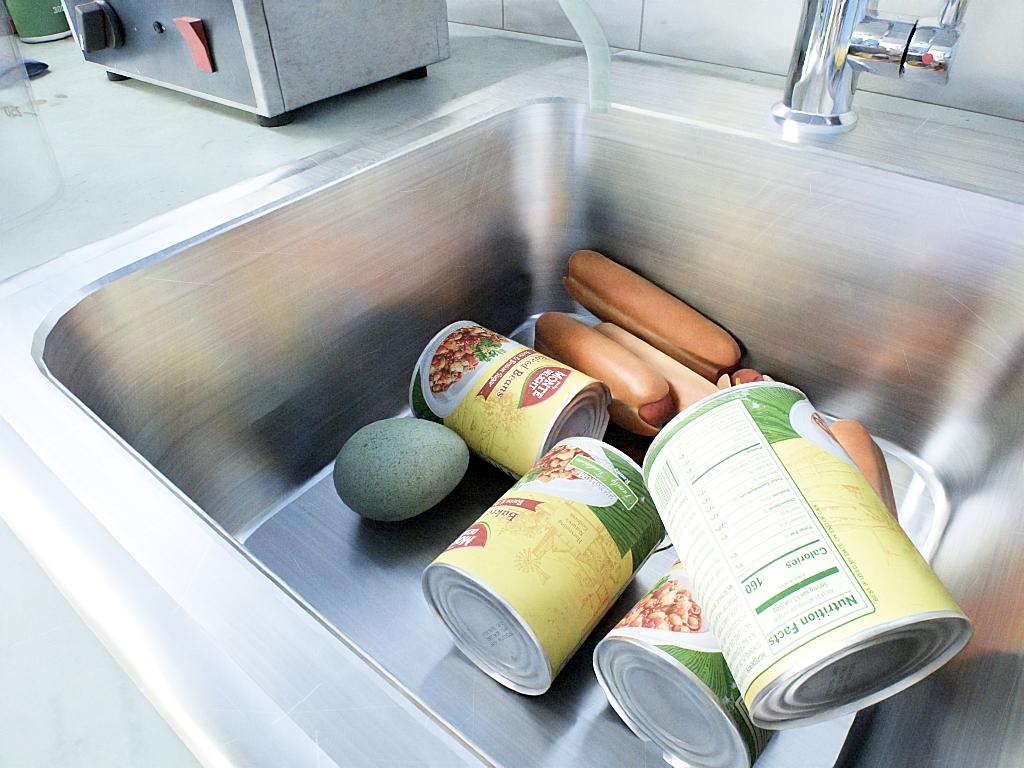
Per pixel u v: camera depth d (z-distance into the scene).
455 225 0.460
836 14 0.371
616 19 0.571
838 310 0.424
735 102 0.455
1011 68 0.418
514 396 0.384
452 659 0.336
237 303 0.350
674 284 0.492
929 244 0.373
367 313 0.424
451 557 0.298
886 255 0.390
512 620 0.283
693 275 0.478
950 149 0.386
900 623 0.188
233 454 0.380
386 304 0.434
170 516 0.188
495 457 0.397
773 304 0.450
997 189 0.343
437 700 0.320
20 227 0.342
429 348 0.420
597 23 0.583
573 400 0.383
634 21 0.562
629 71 0.518
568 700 0.318
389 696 0.148
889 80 0.466
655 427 0.408
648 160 0.459
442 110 0.451
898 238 0.382
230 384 0.363
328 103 0.483
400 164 0.404
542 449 0.376
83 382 0.286
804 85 0.401
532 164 0.493
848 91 0.398
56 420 0.221
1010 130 0.417
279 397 0.392
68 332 0.281
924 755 0.207
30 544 0.182
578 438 0.351
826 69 0.389
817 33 0.381
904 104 0.457
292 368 0.392
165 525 0.186
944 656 0.226
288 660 0.154
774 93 0.467
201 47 0.423
